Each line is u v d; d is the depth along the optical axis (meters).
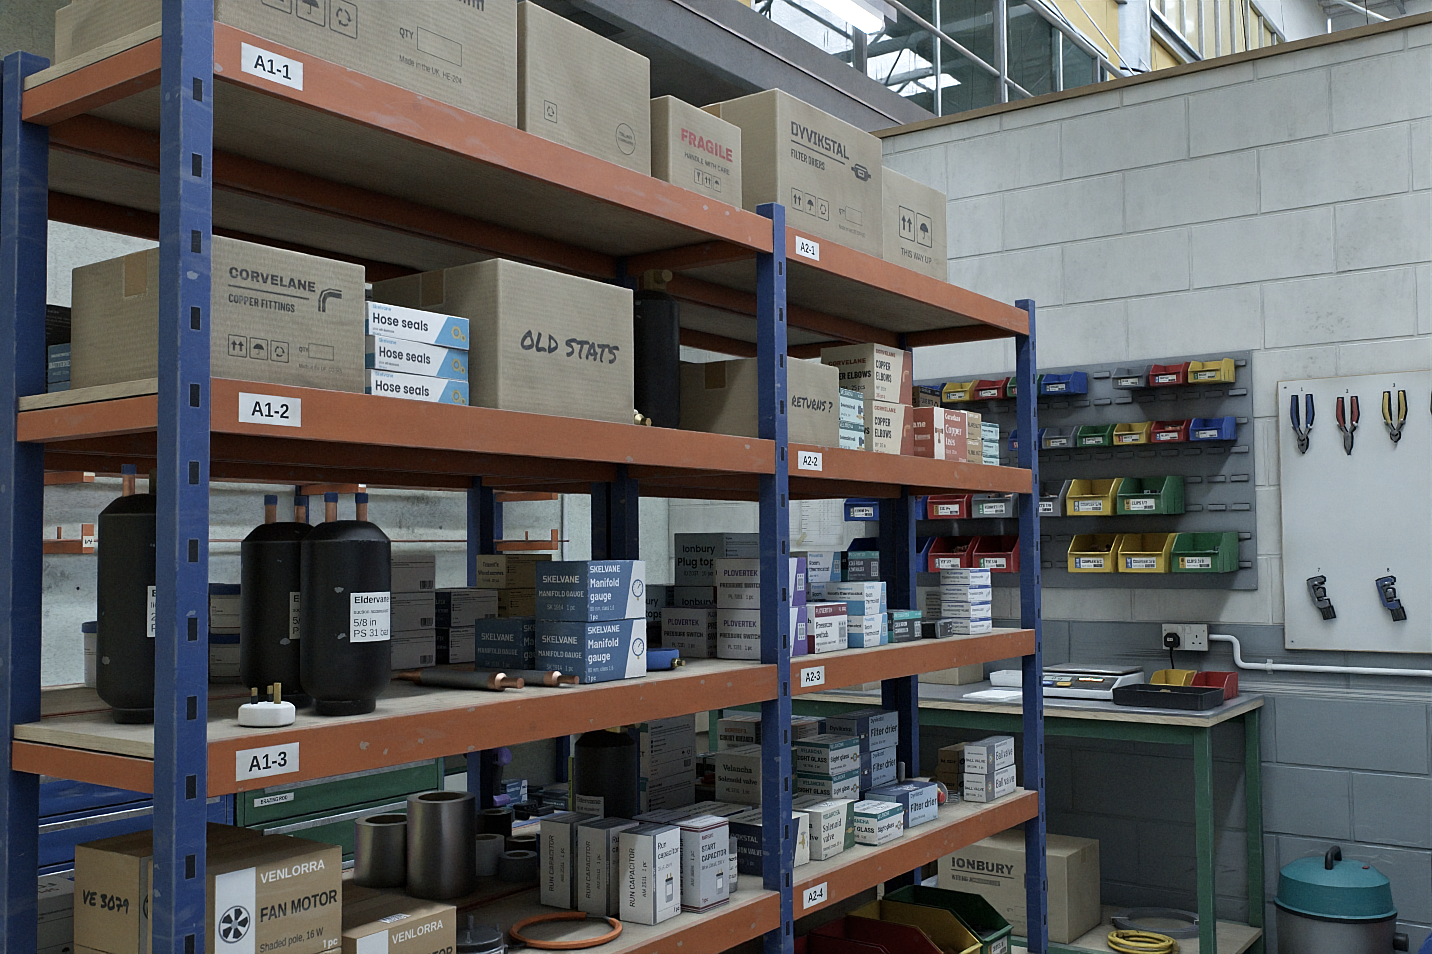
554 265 2.250
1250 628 4.391
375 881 2.172
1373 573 4.165
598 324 1.859
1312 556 4.270
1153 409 4.587
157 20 1.445
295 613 1.574
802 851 2.303
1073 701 4.194
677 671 2.035
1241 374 4.422
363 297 1.513
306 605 1.515
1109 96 4.726
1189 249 4.550
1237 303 4.448
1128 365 4.643
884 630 2.556
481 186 1.903
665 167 2.009
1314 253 4.314
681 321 3.037
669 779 2.572
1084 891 4.241
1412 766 4.102
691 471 2.259
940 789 2.812
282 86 1.406
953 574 2.858
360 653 1.506
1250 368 4.406
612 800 2.148
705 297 2.584
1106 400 4.675
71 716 1.531
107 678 1.444
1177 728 3.910
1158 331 4.598
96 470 1.948
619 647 1.907
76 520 3.657
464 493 4.838
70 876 3.006
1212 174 4.510
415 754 1.522
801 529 5.410
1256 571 4.374
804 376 2.294
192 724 1.294
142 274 1.427
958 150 5.062
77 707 1.622
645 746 2.518
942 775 2.948
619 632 1.908
